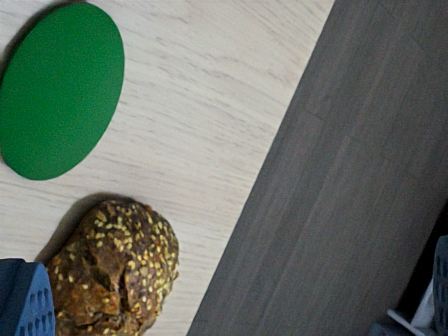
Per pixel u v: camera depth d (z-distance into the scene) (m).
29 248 0.513
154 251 0.556
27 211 0.499
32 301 0.135
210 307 2.277
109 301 0.534
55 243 0.530
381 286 3.262
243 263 2.321
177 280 0.659
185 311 0.687
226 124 0.626
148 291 0.555
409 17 2.521
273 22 0.621
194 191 0.629
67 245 0.525
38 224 0.511
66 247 0.525
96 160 0.530
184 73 0.564
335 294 2.925
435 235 3.544
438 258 0.142
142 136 0.556
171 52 0.545
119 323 0.548
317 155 2.405
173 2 0.527
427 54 2.733
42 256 0.525
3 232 0.490
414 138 2.925
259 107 0.652
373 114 2.587
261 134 0.670
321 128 2.360
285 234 2.446
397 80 2.628
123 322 0.550
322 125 2.358
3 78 0.438
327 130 2.393
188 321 0.698
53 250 0.531
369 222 2.904
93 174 0.533
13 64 0.438
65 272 0.522
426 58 2.739
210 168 0.633
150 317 0.576
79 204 0.534
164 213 0.610
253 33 0.607
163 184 0.595
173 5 0.528
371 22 2.344
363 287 3.111
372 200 2.847
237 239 2.243
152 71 0.538
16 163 0.468
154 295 0.563
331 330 3.035
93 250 0.526
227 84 0.607
